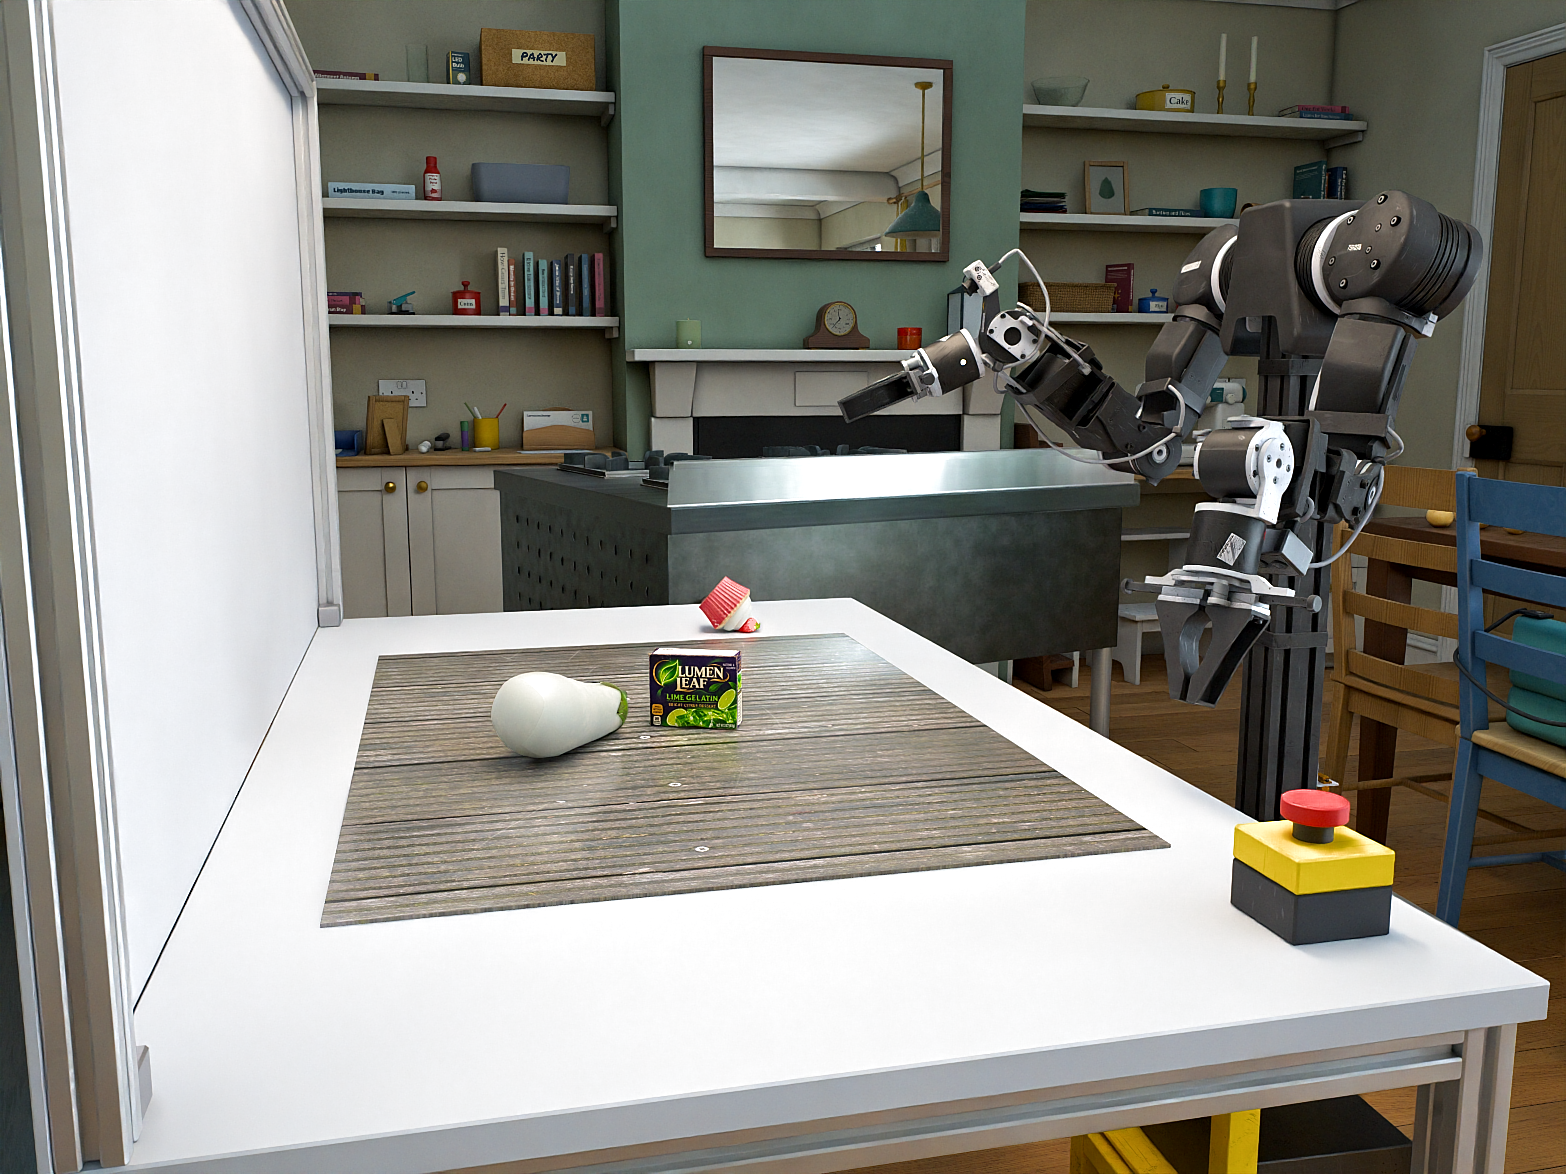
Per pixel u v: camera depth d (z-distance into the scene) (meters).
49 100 0.528
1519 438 4.152
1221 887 0.895
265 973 0.767
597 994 0.741
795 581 2.337
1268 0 4.831
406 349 4.316
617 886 0.889
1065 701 4.385
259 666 1.247
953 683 1.481
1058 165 4.749
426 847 0.962
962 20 4.224
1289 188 4.977
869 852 0.952
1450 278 1.198
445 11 4.191
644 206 4.076
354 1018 0.714
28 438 0.534
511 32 4.037
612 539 2.432
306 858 0.949
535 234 4.358
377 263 4.256
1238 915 0.849
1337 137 4.903
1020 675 4.697
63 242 0.537
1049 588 2.613
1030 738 1.259
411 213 4.111
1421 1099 0.797
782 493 2.277
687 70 4.046
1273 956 0.789
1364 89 4.781
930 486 2.421
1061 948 0.800
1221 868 0.929
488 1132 0.617
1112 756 1.200
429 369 4.342
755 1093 0.647
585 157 4.359
